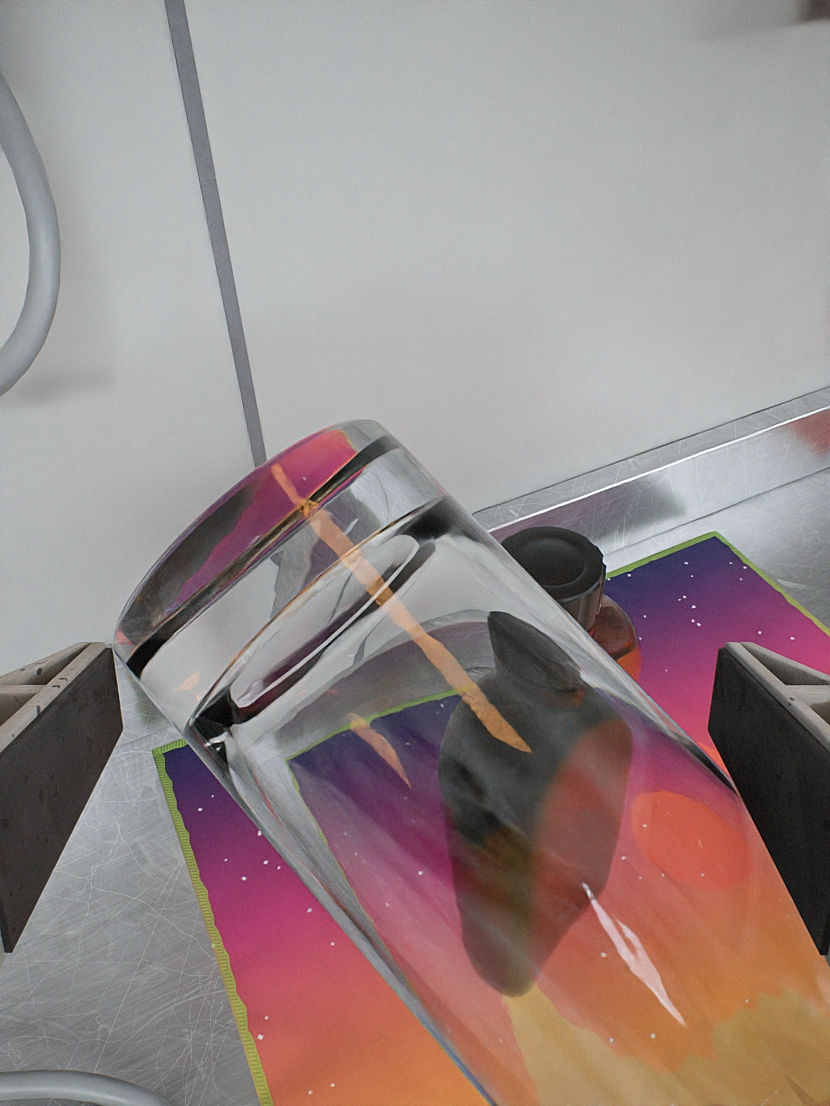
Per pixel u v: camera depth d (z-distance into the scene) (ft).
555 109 1.164
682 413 1.709
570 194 1.262
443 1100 1.081
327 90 1.015
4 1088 1.036
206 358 1.164
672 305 1.504
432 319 1.292
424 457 1.465
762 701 0.361
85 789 0.382
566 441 1.604
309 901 1.273
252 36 0.943
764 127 1.347
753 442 1.770
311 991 1.181
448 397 1.404
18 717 0.331
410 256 1.207
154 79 0.926
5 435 1.103
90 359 1.091
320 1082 1.100
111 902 1.283
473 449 1.506
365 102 1.044
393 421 1.383
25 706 0.341
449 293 1.276
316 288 1.172
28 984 1.200
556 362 1.464
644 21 1.141
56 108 0.902
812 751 0.316
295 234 1.110
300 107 1.013
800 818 0.325
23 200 0.862
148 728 1.482
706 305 1.543
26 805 0.324
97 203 0.979
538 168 1.210
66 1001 1.183
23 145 0.820
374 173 1.106
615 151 1.250
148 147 0.966
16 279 0.991
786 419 1.784
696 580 1.725
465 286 1.281
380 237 1.167
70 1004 1.180
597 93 1.178
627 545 1.799
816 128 1.397
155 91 0.934
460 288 1.279
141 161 0.972
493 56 1.079
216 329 1.143
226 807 1.389
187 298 1.098
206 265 1.082
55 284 0.895
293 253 1.125
